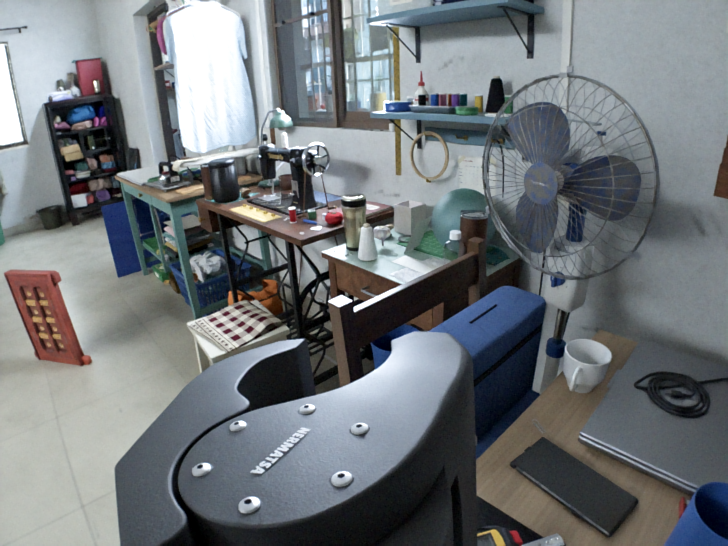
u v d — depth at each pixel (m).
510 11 1.021
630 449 0.520
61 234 4.303
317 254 2.231
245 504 0.065
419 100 1.259
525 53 1.109
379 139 1.644
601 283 1.167
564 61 1.028
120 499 0.068
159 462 0.079
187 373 1.981
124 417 1.688
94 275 3.157
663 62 0.861
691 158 0.888
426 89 1.403
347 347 0.694
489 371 0.661
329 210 1.686
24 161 4.313
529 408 0.645
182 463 0.079
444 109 1.186
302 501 0.066
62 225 4.658
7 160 4.176
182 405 0.104
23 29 3.862
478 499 0.499
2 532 1.124
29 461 1.423
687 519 0.356
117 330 2.364
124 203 2.888
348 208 1.314
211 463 0.078
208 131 2.089
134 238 2.974
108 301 2.721
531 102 1.150
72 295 2.829
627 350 0.764
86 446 1.521
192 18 1.827
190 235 2.706
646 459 0.501
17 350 2.161
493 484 0.519
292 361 0.152
